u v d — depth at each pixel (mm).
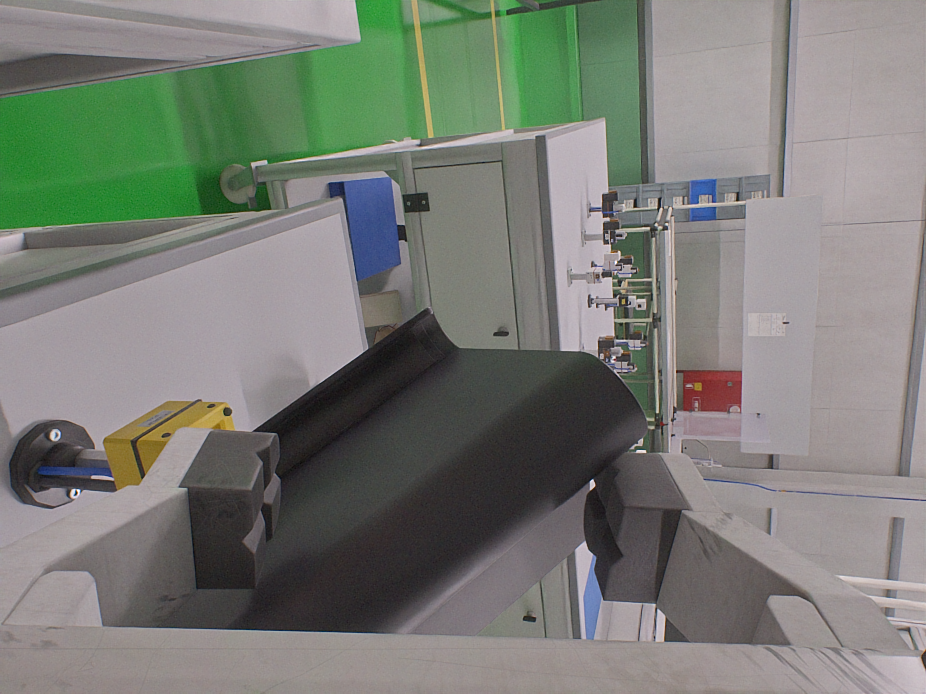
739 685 58
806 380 5875
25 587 70
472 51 3744
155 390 385
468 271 1630
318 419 170
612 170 7389
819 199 5372
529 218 1540
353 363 169
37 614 67
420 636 61
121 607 84
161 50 353
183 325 406
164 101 1588
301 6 349
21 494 306
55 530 78
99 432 349
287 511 128
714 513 95
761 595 86
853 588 82
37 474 309
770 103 6830
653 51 6987
